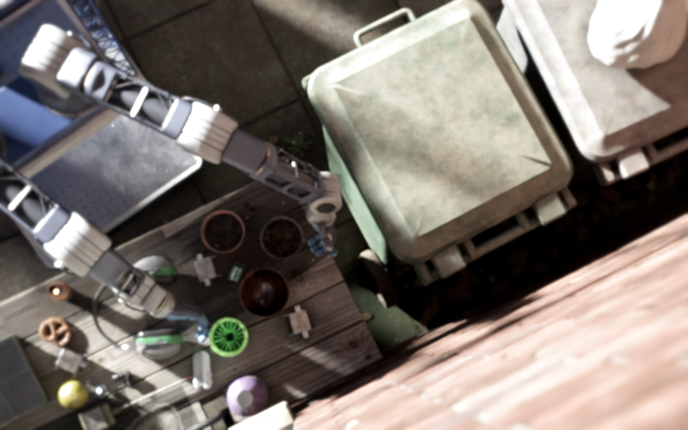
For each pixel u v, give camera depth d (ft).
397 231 7.757
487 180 7.788
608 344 3.017
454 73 7.886
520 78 7.971
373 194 7.792
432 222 7.732
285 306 8.040
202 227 7.814
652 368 2.275
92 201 10.269
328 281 8.082
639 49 7.518
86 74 6.414
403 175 7.764
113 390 7.893
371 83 7.852
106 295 7.991
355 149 7.827
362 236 10.948
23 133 7.063
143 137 10.381
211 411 10.636
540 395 2.677
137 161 10.345
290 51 11.208
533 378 3.077
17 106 7.087
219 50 11.166
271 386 7.950
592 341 3.208
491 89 7.888
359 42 8.005
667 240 6.288
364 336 8.035
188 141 6.269
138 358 7.935
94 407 7.797
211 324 7.996
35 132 7.068
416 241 7.742
